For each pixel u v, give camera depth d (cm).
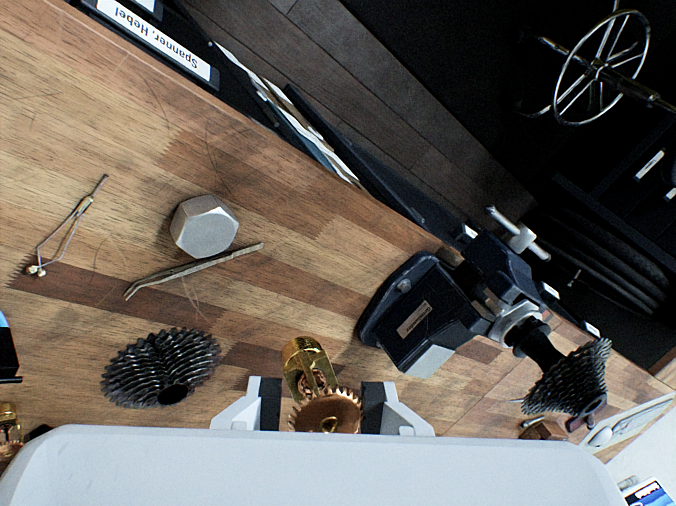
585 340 132.3
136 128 46.4
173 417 74.3
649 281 200.8
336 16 142.0
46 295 52.7
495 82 183.6
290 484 17.6
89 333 58.1
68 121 43.5
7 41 38.2
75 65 41.1
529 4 169.3
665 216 202.9
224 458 18.4
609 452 235.6
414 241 74.9
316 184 60.0
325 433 20.1
